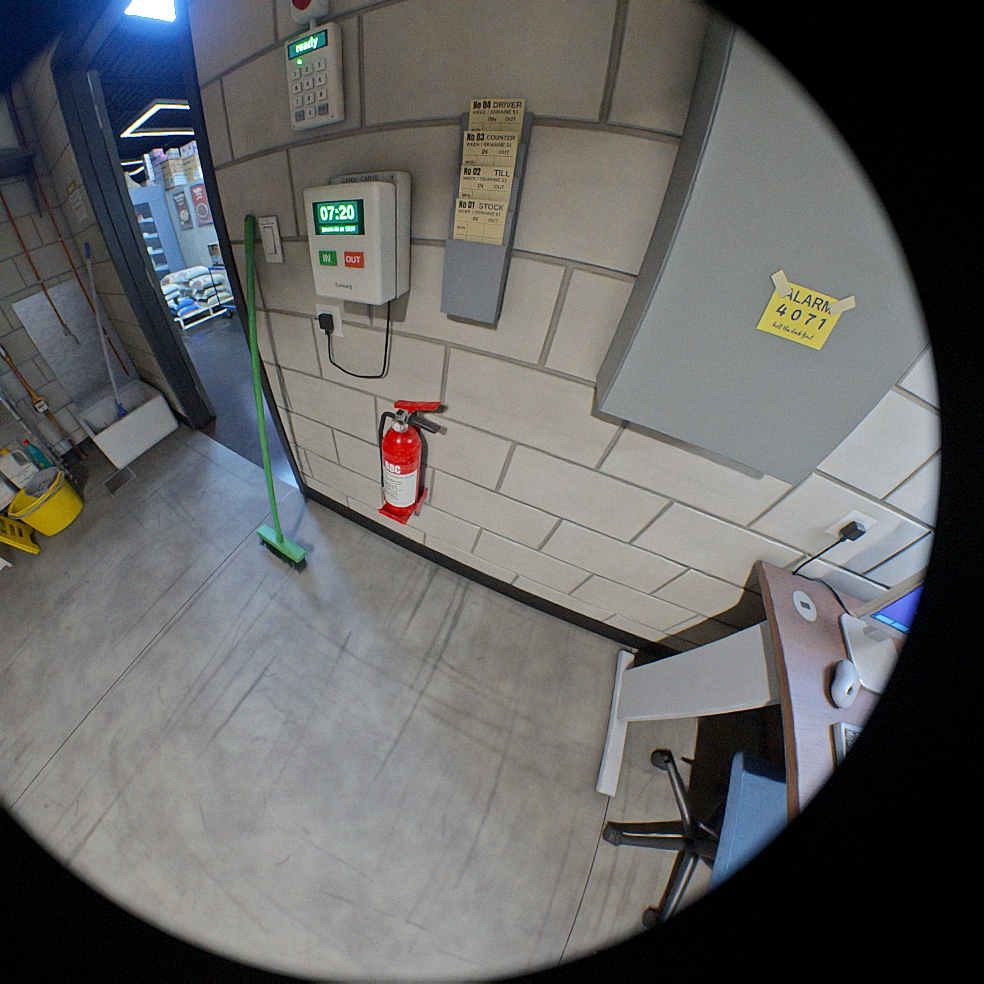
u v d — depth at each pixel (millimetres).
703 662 548
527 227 403
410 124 375
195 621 1035
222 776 660
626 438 531
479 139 334
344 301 667
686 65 172
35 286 1143
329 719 830
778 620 375
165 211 3530
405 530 1234
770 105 115
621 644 970
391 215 423
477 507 903
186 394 1764
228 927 339
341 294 519
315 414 1026
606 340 448
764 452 298
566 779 666
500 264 422
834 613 349
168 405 1849
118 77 2088
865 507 293
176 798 582
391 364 722
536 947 319
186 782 625
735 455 326
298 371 931
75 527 1295
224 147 521
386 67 320
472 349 598
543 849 524
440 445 815
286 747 753
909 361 133
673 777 560
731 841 254
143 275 1266
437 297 556
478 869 502
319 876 484
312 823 594
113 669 840
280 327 833
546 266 427
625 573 753
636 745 703
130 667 860
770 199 162
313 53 315
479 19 233
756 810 273
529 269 443
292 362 908
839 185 114
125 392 1812
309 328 780
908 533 243
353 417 928
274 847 531
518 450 693
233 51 358
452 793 669
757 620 578
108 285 1327
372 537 1368
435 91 323
